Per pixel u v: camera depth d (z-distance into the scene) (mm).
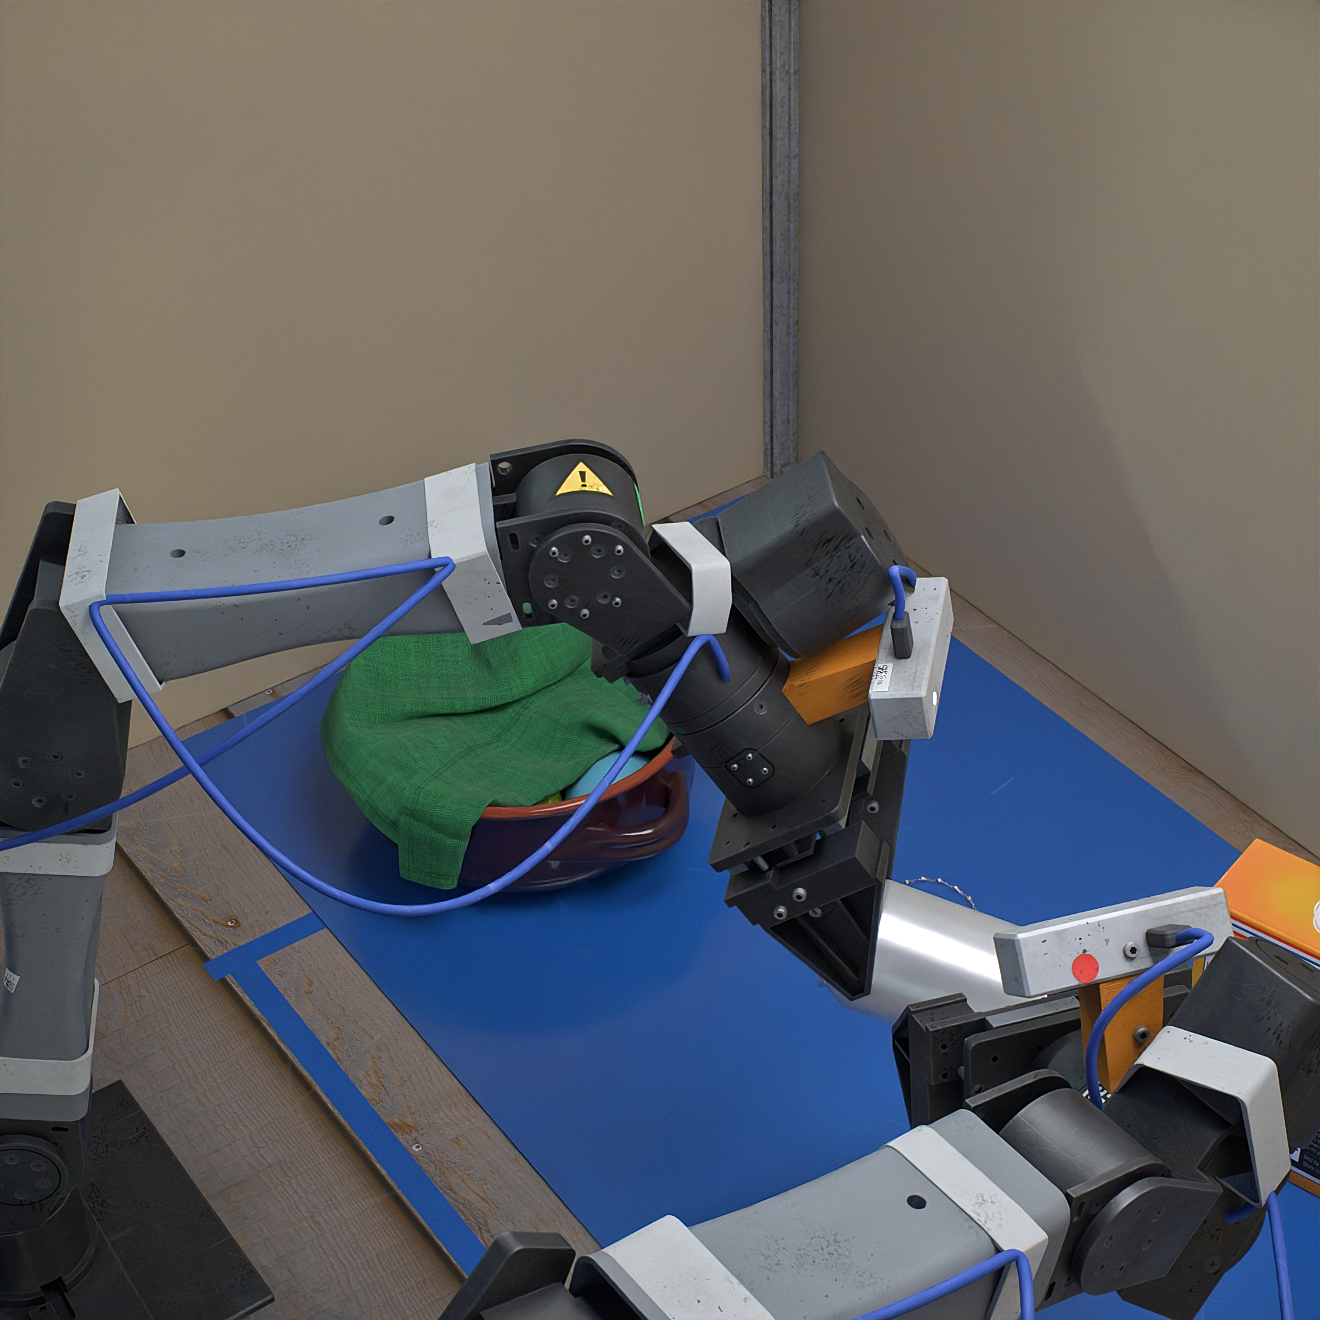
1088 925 936
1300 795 1587
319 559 1026
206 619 1024
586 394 1804
